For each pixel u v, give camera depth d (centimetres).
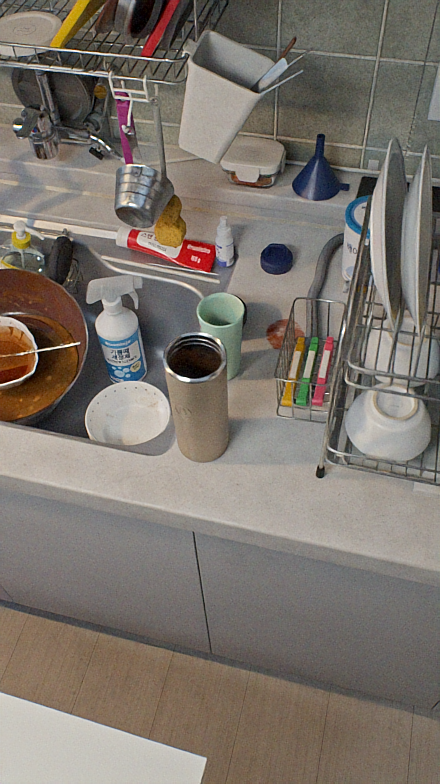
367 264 82.3
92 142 123.9
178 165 128.1
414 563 86.8
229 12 108.9
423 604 100.6
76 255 132.4
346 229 109.4
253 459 96.7
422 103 112.7
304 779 147.6
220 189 123.7
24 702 78.4
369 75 111.2
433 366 95.2
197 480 94.9
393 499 92.2
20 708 78.0
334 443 93.4
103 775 73.7
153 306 128.7
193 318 126.6
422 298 81.4
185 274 122.1
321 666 138.2
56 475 96.1
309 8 105.3
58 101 123.4
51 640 167.0
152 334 135.0
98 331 122.5
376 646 120.3
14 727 76.8
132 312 124.3
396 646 117.8
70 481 95.4
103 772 73.9
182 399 84.5
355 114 117.1
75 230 130.6
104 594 136.5
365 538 89.0
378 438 87.2
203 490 93.9
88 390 133.1
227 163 119.0
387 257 77.0
